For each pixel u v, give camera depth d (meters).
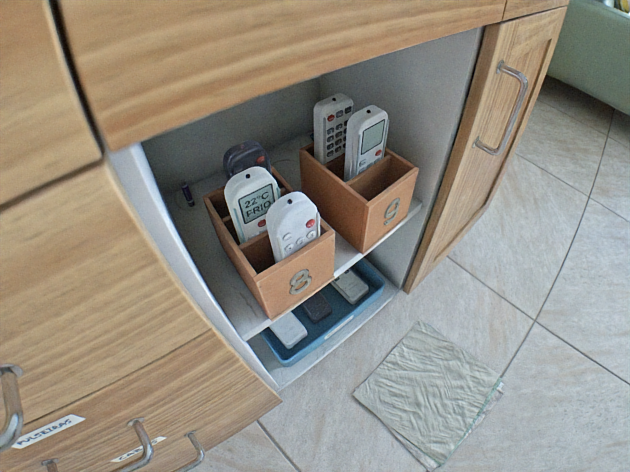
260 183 0.264
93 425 0.122
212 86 0.113
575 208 0.934
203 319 0.170
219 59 0.110
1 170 0.061
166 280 0.134
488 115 0.395
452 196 0.450
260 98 0.475
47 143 0.072
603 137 1.330
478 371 0.522
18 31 0.054
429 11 0.193
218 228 0.299
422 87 0.389
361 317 0.554
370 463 0.371
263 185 0.268
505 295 0.681
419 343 0.581
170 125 0.107
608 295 0.651
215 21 0.102
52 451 0.092
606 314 0.604
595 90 1.361
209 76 0.111
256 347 0.479
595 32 1.268
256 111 0.481
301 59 0.140
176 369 0.170
